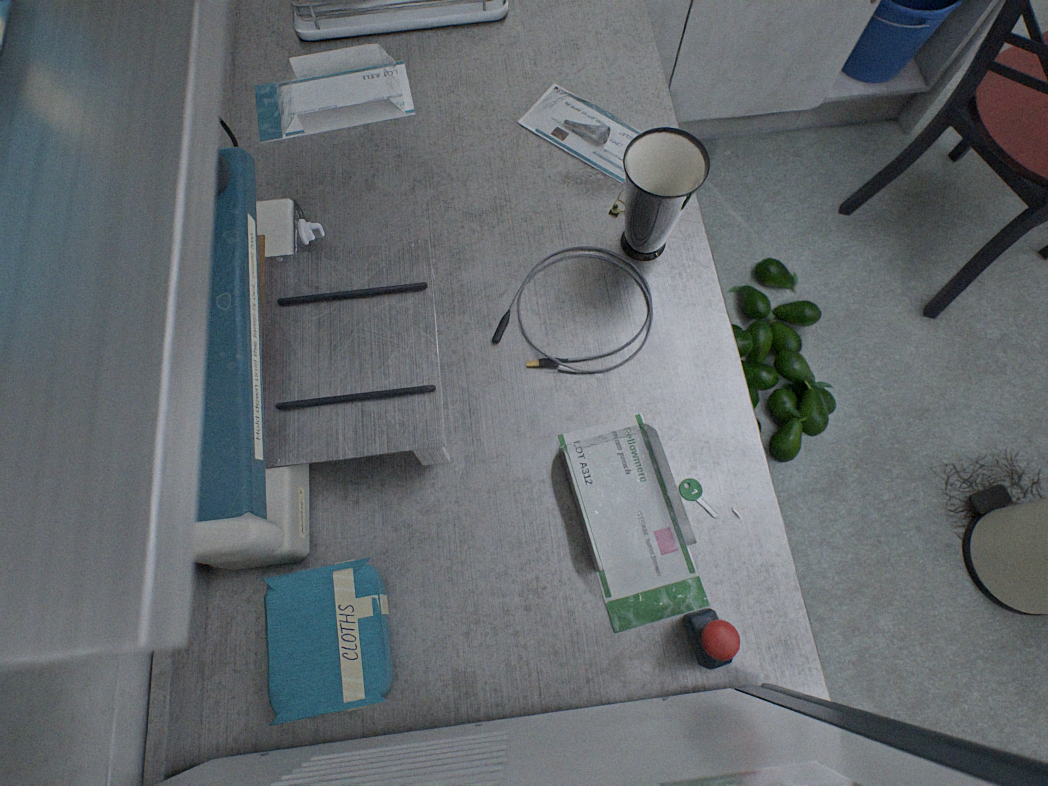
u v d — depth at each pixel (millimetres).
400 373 634
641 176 696
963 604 1465
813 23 1517
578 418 694
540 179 807
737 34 1520
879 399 1644
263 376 634
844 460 1588
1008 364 1675
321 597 587
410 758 438
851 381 1663
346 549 647
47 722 436
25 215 197
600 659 608
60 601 156
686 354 720
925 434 1610
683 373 711
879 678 1412
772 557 640
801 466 1584
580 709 568
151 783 523
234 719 593
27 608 156
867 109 1918
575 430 689
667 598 623
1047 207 1339
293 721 592
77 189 200
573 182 805
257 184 809
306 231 726
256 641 617
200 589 620
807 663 605
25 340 181
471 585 633
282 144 831
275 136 832
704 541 646
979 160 1910
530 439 686
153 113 211
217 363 554
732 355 719
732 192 1878
